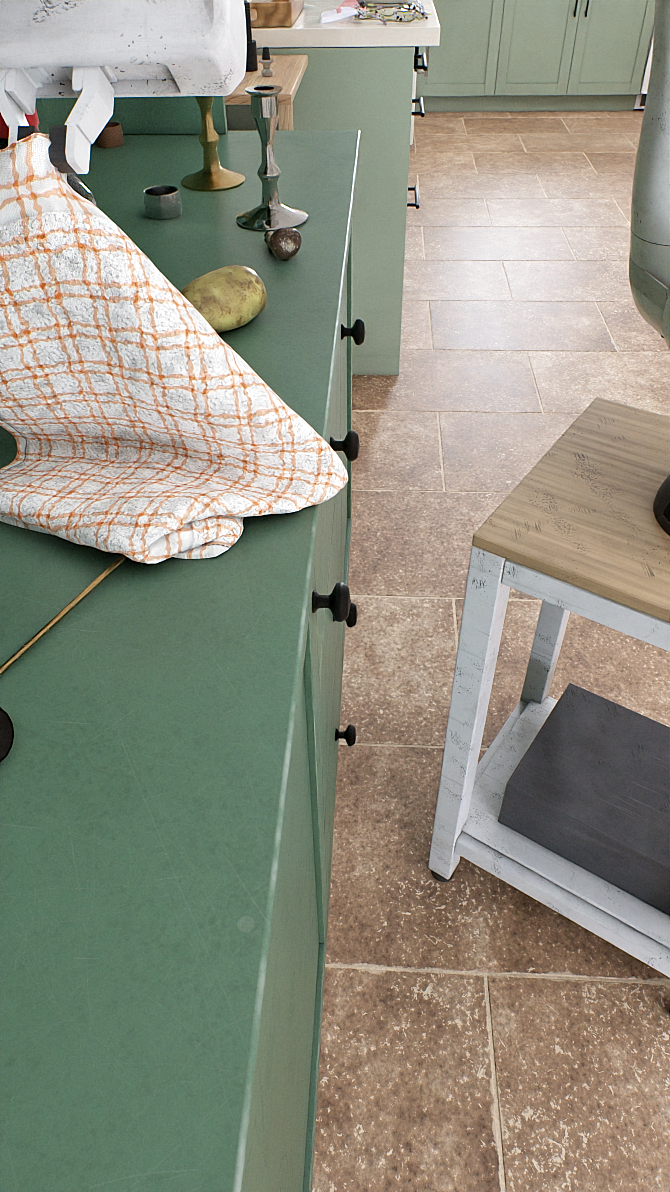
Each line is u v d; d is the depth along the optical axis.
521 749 1.283
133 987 0.316
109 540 0.485
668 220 0.749
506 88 4.997
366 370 2.530
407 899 1.257
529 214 3.653
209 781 0.386
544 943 1.202
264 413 0.513
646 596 0.740
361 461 2.175
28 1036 0.303
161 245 0.932
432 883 1.276
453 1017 1.128
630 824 1.068
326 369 0.697
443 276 3.129
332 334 0.749
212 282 0.729
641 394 2.419
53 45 0.406
